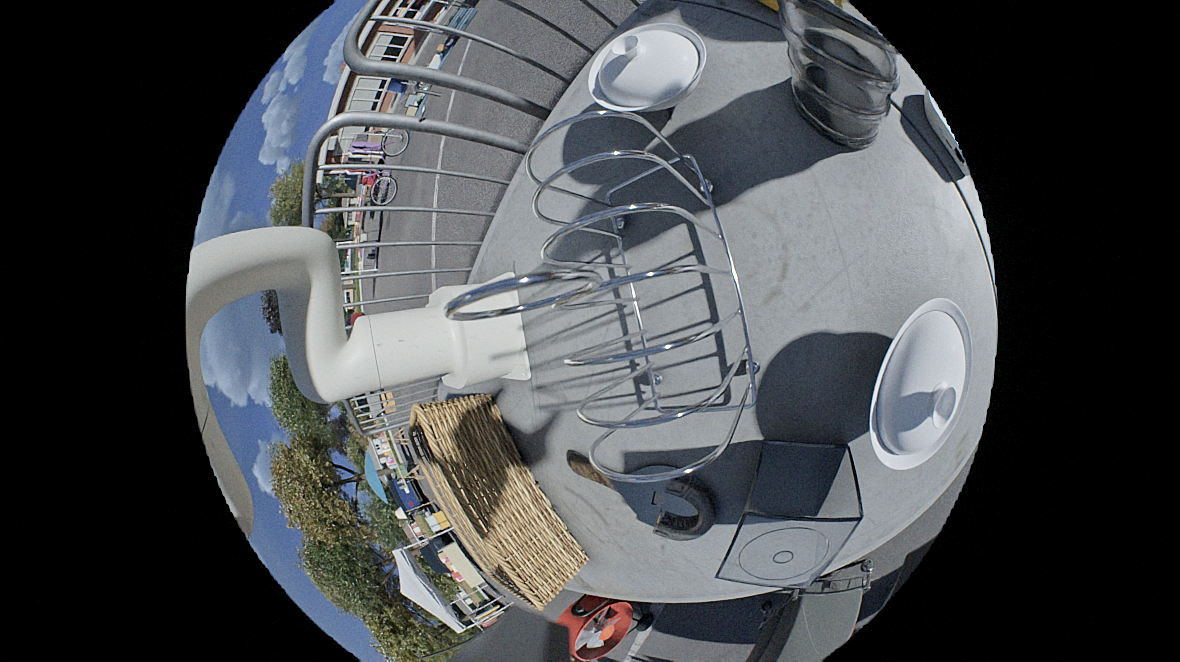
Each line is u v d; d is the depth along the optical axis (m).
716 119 0.145
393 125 0.346
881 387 0.073
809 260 0.127
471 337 0.261
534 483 0.344
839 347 0.118
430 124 0.409
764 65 0.103
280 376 10.713
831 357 0.123
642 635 1.315
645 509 0.229
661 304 0.202
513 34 1.365
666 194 0.185
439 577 24.876
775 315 0.148
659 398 0.212
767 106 0.117
